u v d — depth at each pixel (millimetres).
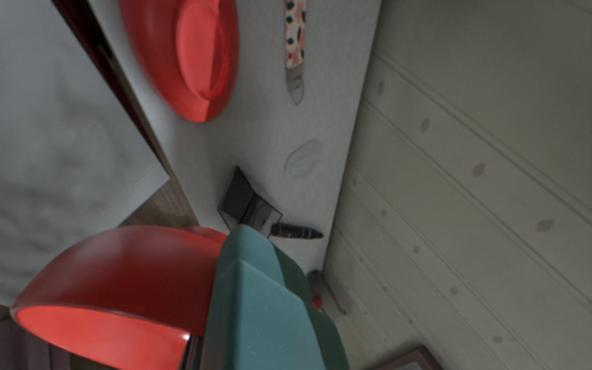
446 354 430
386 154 345
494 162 238
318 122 327
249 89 259
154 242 52
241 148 309
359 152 389
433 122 270
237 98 261
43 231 408
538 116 197
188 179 311
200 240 60
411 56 259
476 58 214
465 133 248
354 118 346
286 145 334
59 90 286
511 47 193
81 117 314
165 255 51
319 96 299
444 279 357
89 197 397
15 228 386
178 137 267
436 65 243
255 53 237
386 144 337
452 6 212
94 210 417
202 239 62
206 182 326
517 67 195
